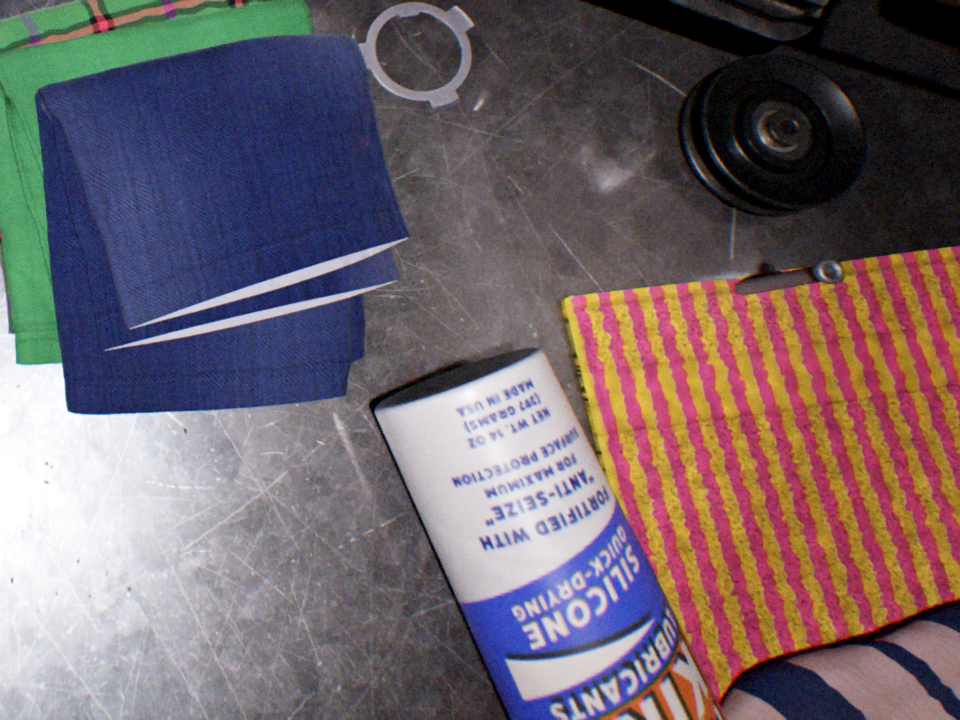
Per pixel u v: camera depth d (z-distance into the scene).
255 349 0.432
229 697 0.398
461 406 0.358
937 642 0.392
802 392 0.436
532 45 0.487
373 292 0.449
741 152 0.456
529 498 0.346
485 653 0.367
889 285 0.452
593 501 0.349
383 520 0.420
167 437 0.428
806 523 0.420
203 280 0.423
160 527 0.417
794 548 0.417
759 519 0.420
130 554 0.413
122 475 0.423
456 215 0.461
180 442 0.427
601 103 0.479
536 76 0.482
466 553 0.360
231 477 0.423
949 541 0.419
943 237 0.463
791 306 0.448
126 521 0.417
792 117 0.452
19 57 0.443
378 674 0.402
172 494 0.421
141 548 0.414
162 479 0.423
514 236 0.458
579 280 0.453
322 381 0.432
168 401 0.428
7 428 0.427
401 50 0.485
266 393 0.431
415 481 0.378
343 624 0.407
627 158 0.471
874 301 0.449
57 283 0.422
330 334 0.435
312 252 0.432
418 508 0.386
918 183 0.471
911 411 0.435
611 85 0.482
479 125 0.474
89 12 0.465
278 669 0.402
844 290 0.451
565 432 0.357
